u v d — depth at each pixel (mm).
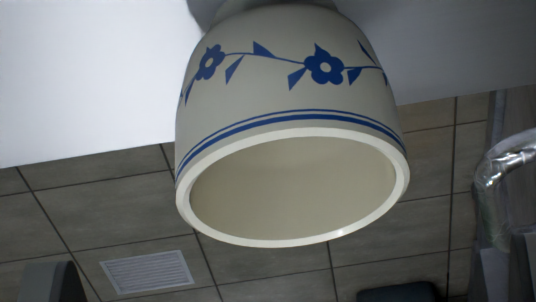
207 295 2970
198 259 2780
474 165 2511
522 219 1918
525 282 162
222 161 421
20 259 2683
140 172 2392
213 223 406
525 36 440
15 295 2852
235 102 362
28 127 460
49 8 397
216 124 363
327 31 376
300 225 420
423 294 3008
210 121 365
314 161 428
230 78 367
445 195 2620
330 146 427
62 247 2652
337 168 423
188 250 2732
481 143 2431
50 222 2541
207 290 2943
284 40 369
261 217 420
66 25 406
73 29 408
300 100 357
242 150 427
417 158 2459
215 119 364
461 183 2577
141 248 2697
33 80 433
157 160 2356
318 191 424
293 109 355
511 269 174
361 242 2789
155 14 406
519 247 166
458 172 2531
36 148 475
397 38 433
